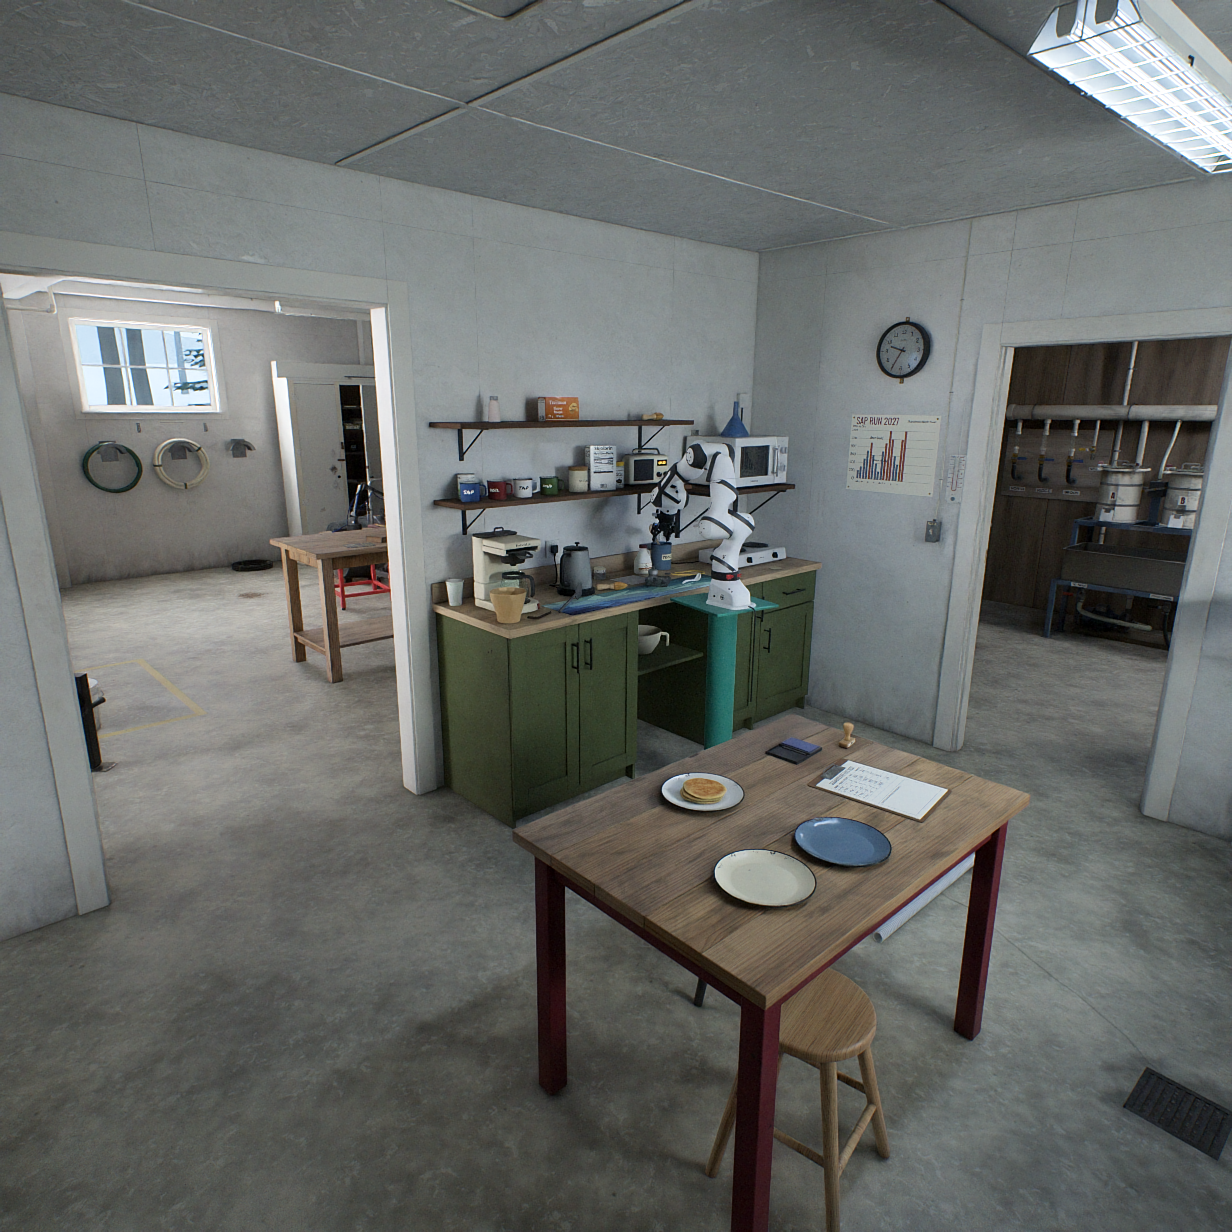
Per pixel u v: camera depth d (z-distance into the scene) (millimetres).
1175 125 2034
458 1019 2439
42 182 2483
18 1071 2269
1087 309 3528
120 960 2697
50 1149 2039
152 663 5651
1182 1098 2211
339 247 3091
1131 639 6292
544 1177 1956
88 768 2862
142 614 6906
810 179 3141
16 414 2533
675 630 4373
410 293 3312
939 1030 2418
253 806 3692
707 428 4668
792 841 1970
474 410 3614
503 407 3713
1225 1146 2076
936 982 2614
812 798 2183
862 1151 2032
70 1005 2504
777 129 2571
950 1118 2129
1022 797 2205
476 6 1796
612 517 4301
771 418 4802
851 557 4566
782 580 4467
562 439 3977
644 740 4427
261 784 3901
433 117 2492
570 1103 2156
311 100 2373
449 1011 2470
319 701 4964
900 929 2870
